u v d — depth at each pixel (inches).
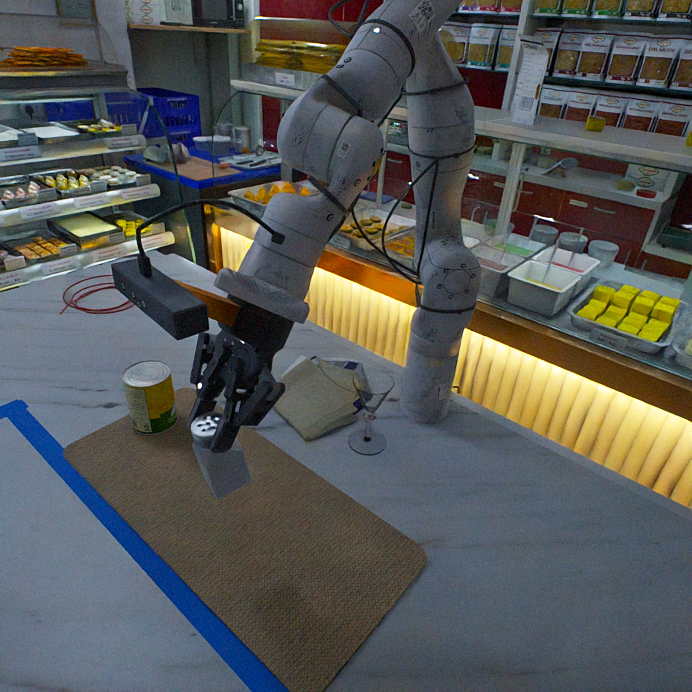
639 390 50.34
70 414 35.42
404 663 22.77
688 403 47.82
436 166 27.61
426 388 35.35
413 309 66.87
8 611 23.69
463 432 36.24
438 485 31.85
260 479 31.18
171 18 158.79
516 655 23.35
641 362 50.89
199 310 16.21
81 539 27.13
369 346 74.84
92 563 25.99
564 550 28.33
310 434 34.60
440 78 25.95
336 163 19.13
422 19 21.04
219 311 19.21
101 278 53.65
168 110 151.63
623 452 55.36
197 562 26.19
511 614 25.00
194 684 21.55
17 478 30.36
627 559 28.07
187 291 16.95
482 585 26.23
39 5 121.54
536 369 58.51
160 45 168.31
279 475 31.54
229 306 19.46
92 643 22.71
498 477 32.73
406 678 22.24
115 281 18.76
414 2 20.80
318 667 22.25
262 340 20.11
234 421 20.78
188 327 16.18
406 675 22.35
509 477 32.79
